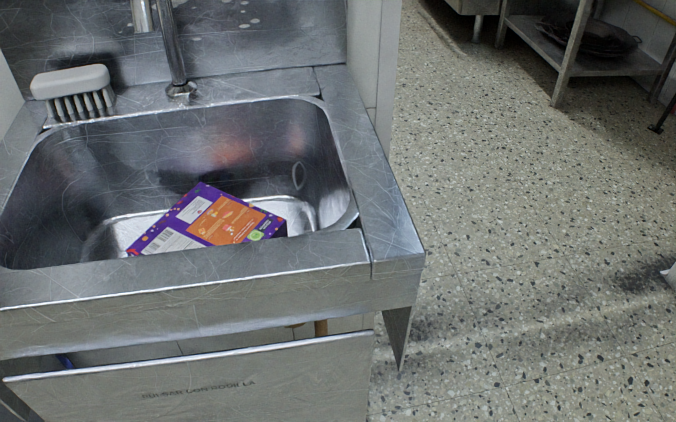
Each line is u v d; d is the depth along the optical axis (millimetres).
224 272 364
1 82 537
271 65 594
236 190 612
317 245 386
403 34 2830
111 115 522
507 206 1744
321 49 592
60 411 426
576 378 1250
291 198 624
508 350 1315
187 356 405
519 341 1337
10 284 347
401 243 390
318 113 543
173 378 418
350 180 444
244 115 554
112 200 580
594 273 1521
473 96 2311
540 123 2161
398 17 594
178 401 449
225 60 575
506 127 2123
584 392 1219
